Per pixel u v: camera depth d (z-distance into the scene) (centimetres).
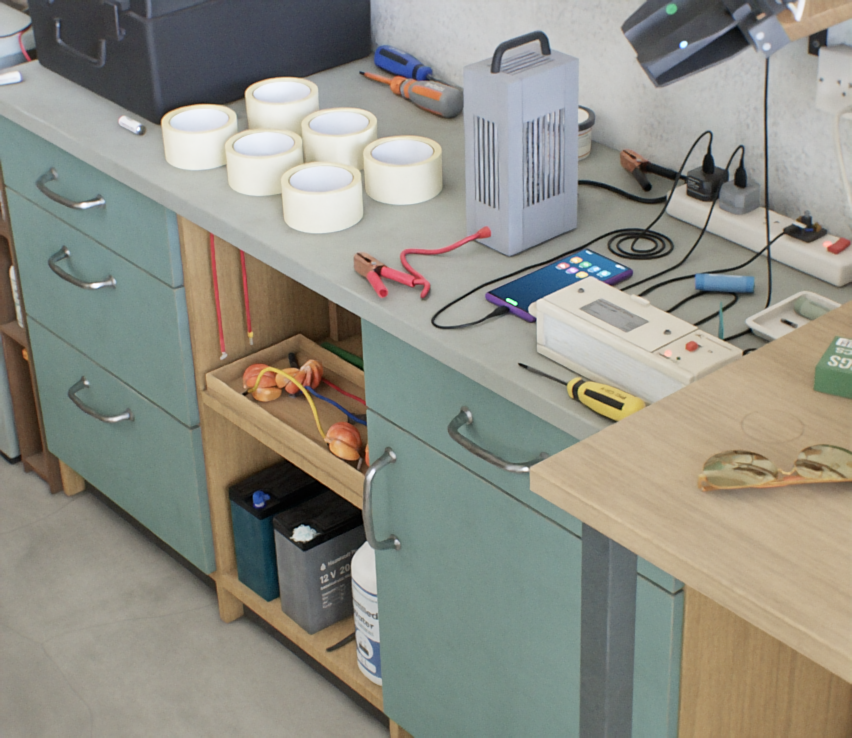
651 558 148.4
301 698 261.4
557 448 192.3
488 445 202.1
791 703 210.4
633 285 205.5
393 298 205.3
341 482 234.9
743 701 202.9
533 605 206.5
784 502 151.3
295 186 224.3
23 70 270.2
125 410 272.4
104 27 250.9
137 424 271.7
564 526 196.3
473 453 196.4
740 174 212.4
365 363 215.9
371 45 272.8
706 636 192.6
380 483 223.1
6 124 269.8
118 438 278.9
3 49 282.2
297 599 258.6
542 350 192.6
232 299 253.1
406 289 207.0
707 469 153.3
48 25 263.9
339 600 260.0
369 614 243.3
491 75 204.1
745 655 199.4
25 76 268.1
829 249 204.1
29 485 310.9
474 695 223.7
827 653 135.9
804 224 206.2
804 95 210.9
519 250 213.2
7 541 297.0
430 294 205.8
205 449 261.1
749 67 216.0
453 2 254.3
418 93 250.3
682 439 160.0
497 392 191.9
